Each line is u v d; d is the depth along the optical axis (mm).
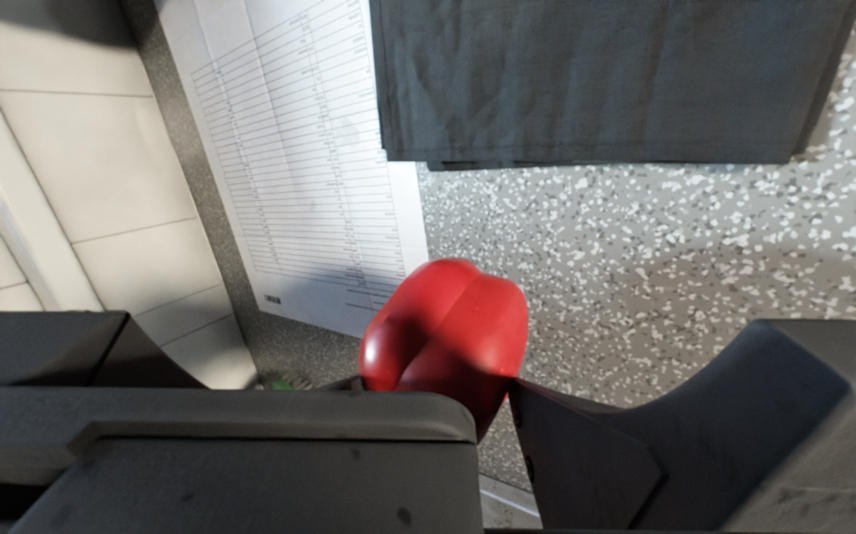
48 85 331
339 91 246
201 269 459
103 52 362
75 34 343
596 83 157
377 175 255
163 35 344
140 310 407
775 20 121
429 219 243
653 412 54
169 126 406
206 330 471
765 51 125
